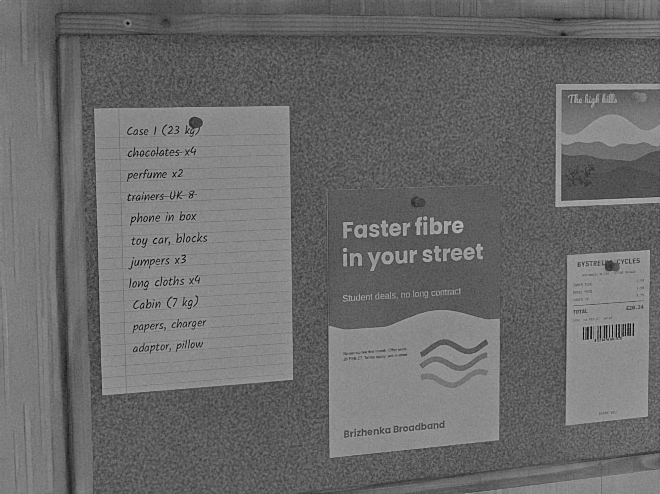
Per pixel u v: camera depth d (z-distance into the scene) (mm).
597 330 1149
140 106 1000
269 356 1051
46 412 1007
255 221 1037
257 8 1033
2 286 987
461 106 1088
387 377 1087
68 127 977
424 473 1107
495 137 1101
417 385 1096
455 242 1096
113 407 1014
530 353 1130
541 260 1126
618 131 1138
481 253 1105
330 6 1053
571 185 1127
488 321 1113
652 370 1173
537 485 1156
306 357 1063
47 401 1007
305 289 1057
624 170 1143
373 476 1092
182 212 1017
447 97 1083
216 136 1020
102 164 993
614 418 1163
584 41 1120
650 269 1163
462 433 1114
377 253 1074
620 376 1161
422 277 1089
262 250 1041
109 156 994
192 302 1026
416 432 1100
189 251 1021
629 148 1143
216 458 1045
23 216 988
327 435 1075
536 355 1133
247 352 1044
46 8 979
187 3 1014
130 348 1013
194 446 1038
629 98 1138
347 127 1056
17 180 984
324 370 1069
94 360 1006
